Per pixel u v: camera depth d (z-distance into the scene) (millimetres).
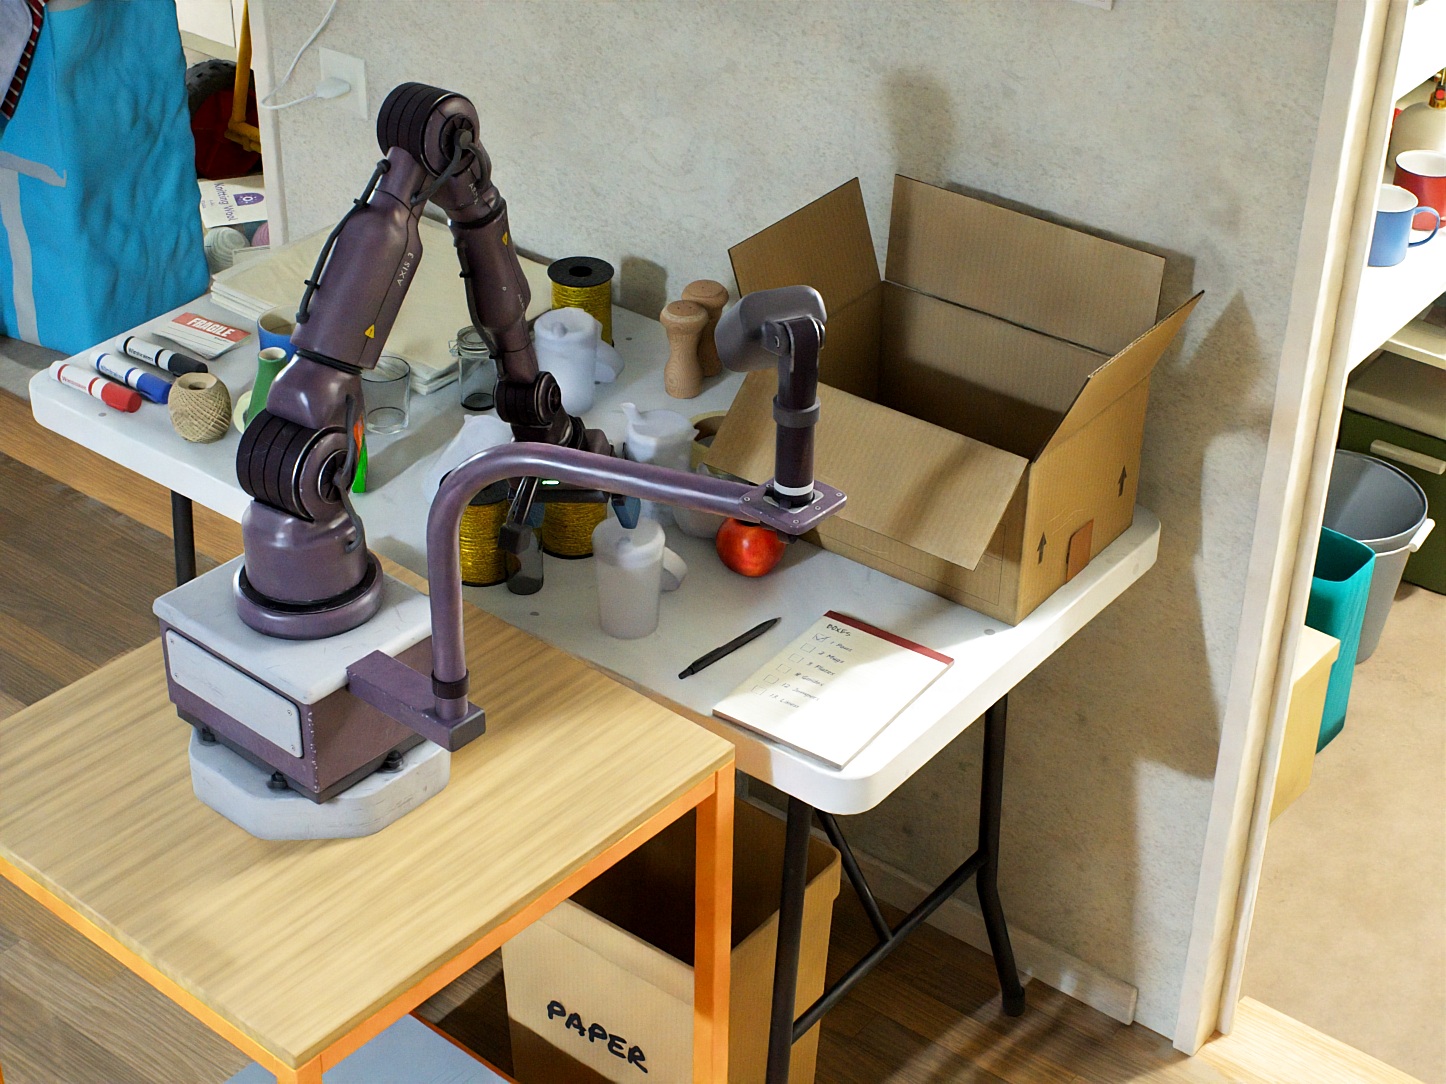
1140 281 2477
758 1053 2677
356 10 3134
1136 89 2456
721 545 2498
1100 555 2563
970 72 2574
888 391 2741
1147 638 2750
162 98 4392
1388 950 3143
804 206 2564
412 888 2047
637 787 2169
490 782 2171
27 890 2088
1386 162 3314
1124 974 3000
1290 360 2463
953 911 3126
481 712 1970
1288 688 2712
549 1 2914
